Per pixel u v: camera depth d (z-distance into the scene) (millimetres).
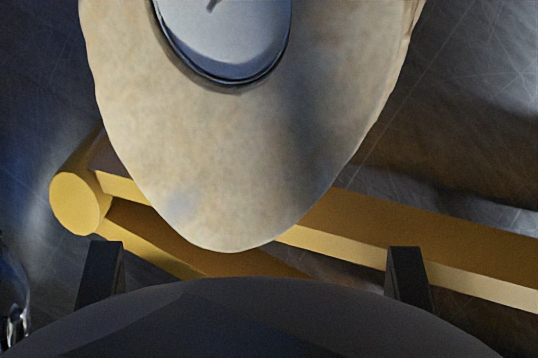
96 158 315
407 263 110
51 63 337
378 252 281
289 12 208
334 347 72
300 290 80
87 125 344
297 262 335
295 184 223
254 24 213
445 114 287
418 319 81
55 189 314
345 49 202
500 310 311
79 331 78
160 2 220
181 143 231
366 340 74
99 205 310
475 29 271
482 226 288
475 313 316
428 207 304
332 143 214
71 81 337
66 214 317
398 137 297
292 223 229
